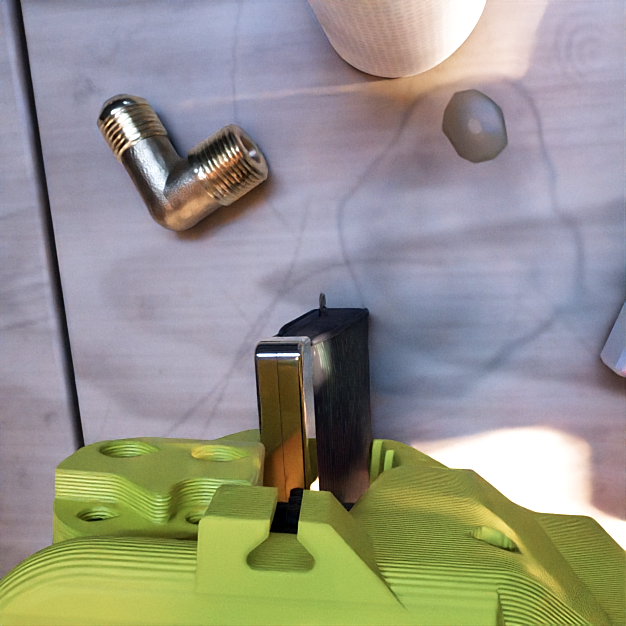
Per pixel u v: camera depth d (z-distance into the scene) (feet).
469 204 0.519
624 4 0.471
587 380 0.534
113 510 0.185
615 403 0.535
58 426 0.625
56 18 0.540
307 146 0.530
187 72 0.532
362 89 0.513
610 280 0.514
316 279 0.553
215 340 0.579
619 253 0.509
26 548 0.662
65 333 0.614
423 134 0.513
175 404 0.600
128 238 0.572
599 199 0.503
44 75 0.552
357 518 0.174
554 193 0.507
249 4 0.513
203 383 0.590
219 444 0.230
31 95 0.570
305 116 0.525
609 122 0.490
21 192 0.579
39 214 0.583
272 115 0.529
